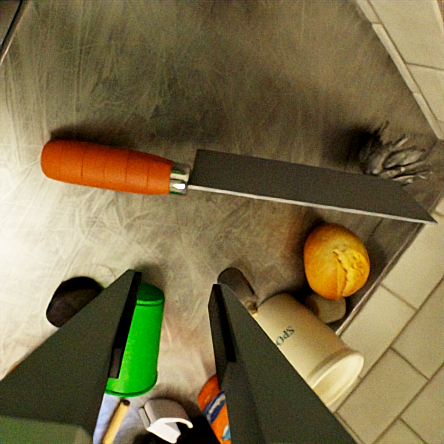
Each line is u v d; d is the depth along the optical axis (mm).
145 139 325
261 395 56
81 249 347
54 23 246
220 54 322
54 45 253
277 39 344
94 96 285
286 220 489
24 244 315
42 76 259
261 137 394
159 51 293
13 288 330
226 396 70
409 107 508
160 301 376
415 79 452
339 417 588
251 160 347
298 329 507
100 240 353
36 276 336
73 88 274
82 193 319
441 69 396
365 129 480
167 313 458
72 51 261
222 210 418
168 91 314
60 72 264
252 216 450
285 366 65
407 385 529
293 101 392
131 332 362
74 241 339
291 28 346
